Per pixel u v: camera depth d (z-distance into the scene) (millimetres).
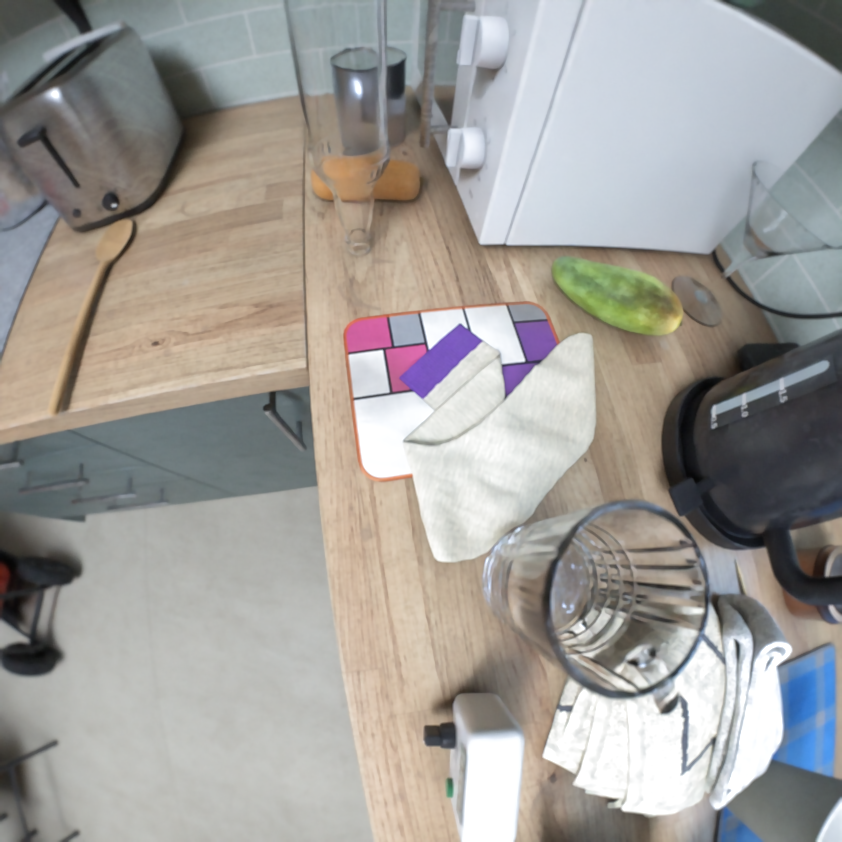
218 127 457
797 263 301
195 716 914
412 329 325
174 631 1001
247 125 456
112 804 764
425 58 250
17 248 367
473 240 369
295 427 554
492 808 149
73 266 354
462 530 265
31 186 354
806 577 180
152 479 696
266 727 922
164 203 389
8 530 1055
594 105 202
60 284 344
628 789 167
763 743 154
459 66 275
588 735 199
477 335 326
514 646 242
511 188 280
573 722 207
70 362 295
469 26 177
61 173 284
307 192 391
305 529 1135
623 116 209
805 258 289
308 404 480
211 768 858
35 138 221
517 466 279
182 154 431
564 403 302
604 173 264
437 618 248
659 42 150
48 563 942
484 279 350
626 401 311
